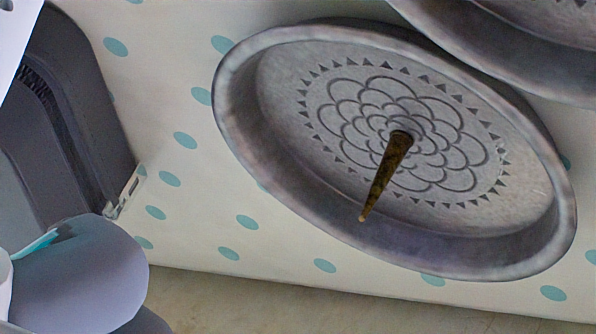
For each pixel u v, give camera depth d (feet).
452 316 1.460
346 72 1.111
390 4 0.950
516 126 1.002
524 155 1.095
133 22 1.227
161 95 1.319
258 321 1.595
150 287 1.730
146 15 1.207
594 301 1.275
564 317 1.331
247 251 1.534
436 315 1.472
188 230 1.559
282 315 1.584
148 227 1.604
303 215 1.279
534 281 1.295
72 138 1.323
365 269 1.437
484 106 1.064
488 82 1.010
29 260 0.299
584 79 0.939
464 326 1.442
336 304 1.555
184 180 1.454
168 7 1.180
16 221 1.306
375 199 1.119
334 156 1.235
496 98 0.986
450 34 0.953
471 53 0.956
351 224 1.283
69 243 0.304
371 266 1.425
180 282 1.709
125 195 1.422
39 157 1.254
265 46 1.064
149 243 1.644
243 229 1.490
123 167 1.434
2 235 1.350
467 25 0.957
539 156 1.022
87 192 1.387
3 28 1.003
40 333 0.297
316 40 1.028
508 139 1.087
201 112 1.311
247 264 1.564
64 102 1.284
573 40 0.946
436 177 1.186
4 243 1.367
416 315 1.486
